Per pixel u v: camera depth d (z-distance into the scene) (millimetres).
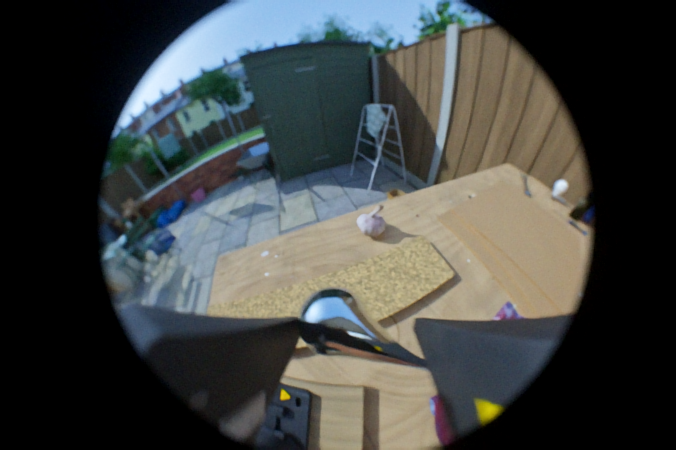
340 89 1668
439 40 572
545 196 313
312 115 1826
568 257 123
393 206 355
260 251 294
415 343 148
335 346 55
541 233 192
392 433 63
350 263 257
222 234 1598
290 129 1854
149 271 1136
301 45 1064
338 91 1683
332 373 131
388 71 1313
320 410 87
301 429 64
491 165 791
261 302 195
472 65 514
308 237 311
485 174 452
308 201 1870
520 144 514
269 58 1060
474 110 725
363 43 1196
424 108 1175
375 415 85
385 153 2282
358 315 65
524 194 318
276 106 1551
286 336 61
